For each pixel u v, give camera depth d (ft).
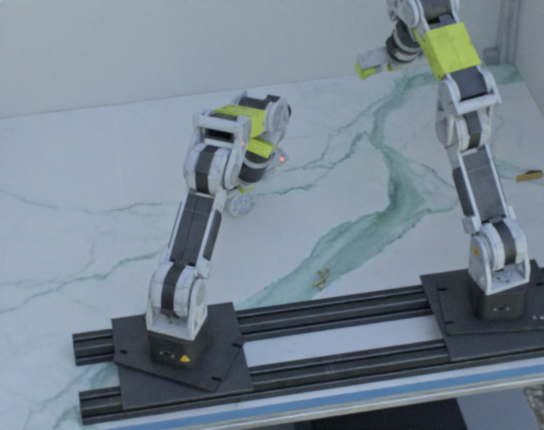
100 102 9.788
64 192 9.108
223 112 7.817
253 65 9.819
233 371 7.682
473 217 7.690
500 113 9.631
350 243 8.672
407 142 9.414
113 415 7.603
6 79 9.544
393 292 8.144
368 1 9.661
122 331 7.932
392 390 7.803
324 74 9.968
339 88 9.894
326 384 7.740
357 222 8.818
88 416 7.596
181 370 7.655
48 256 8.649
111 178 9.204
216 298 8.336
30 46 9.420
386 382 7.803
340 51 9.872
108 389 7.632
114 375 7.892
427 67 10.060
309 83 9.948
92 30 9.427
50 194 9.096
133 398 7.552
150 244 8.710
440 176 9.138
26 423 7.642
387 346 7.823
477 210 7.703
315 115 9.664
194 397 7.549
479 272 7.763
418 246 8.637
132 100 9.823
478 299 7.812
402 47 8.025
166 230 8.804
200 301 7.523
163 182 9.160
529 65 9.736
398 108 9.701
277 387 7.721
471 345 7.785
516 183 9.066
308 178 9.155
